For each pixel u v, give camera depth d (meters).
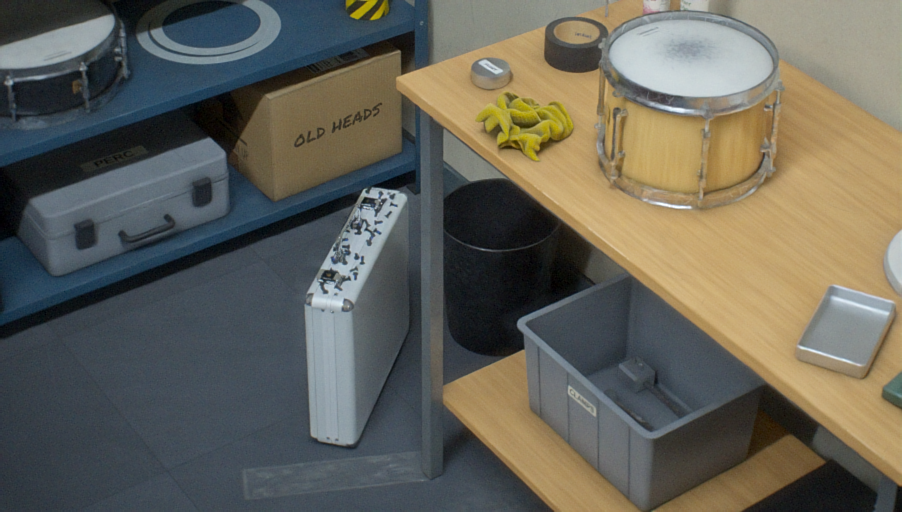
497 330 3.965
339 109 4.308
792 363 2.603
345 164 4.397
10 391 3.887
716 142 2.867
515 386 3.625
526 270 3.884
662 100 2.827
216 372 3.952
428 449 3.649
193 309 4.131
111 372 3.945
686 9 3.311
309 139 4.290
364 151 4.418
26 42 3.882
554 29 3.287
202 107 4.462
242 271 4.252
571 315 3.544
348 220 3.691
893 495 2.498
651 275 2.769
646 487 3.301
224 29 4.216
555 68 3.270
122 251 4.125
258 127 4.249
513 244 4.121
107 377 3.931
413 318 4.119
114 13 3.983
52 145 3.832
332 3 4.328
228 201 4.250
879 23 3.114
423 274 3.442
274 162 4.254
